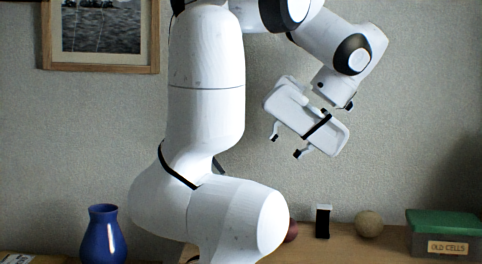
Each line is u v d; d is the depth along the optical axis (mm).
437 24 1511
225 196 901
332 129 1388
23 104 1590
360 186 1594
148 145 1596
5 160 1619
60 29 1541
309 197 1605
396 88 1544
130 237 1644
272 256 1381
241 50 894
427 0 1502
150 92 1571
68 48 1549
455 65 1528
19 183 1629
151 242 1645
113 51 1546
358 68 1292
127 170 1611
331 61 1263
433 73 1533
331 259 1376
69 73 1570
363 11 1513
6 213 1646
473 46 1518
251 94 1561
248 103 1566
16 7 1545
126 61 1550
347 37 1243
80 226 1644
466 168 1574
